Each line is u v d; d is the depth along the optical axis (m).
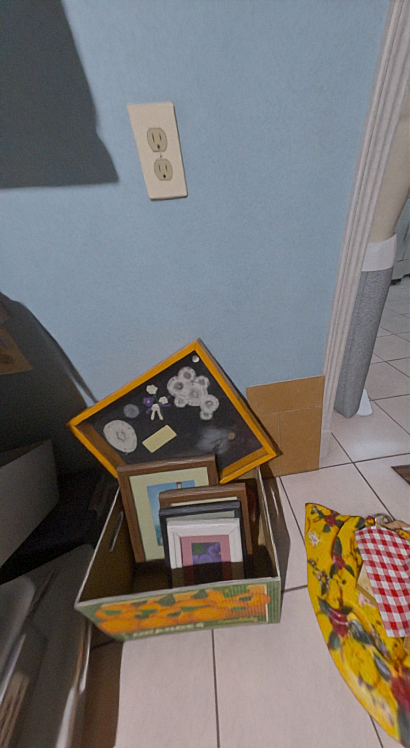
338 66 0.435
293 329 0.687
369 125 0.466
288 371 0.767
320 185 0.514
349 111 0.465
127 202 0.480
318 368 0.779
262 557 0.747
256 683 0.580
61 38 0.381
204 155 0.461
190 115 0.433
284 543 0.775
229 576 0.645
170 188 0.474
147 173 0.458
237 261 0.566
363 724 0.538
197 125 0.440
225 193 0.495
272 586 0.514
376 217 0.782
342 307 0.659
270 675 0.586
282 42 0.412
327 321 0.690
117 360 0.656
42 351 0.613
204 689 0.582
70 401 0.704
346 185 0.522
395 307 2.260
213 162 0.468
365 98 0.460
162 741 0.545
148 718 0.566
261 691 0.572
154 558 0.751
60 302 0.558
